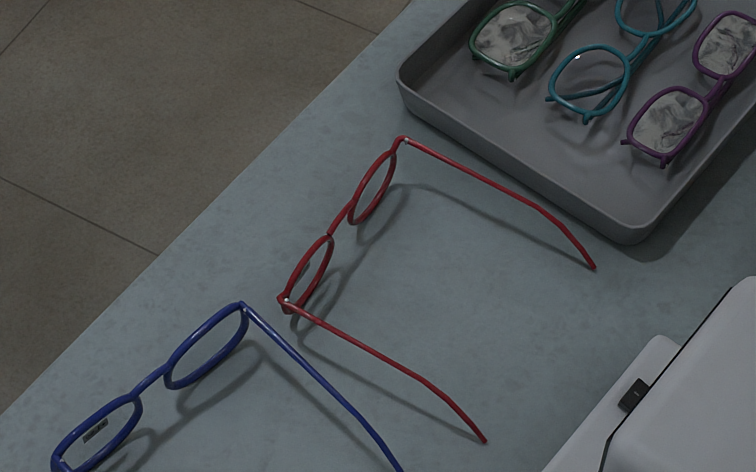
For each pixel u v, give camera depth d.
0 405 1.826
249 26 2.149
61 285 1.918
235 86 2.090
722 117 0.966
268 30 2.145
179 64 2.113
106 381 0.872
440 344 0.882
